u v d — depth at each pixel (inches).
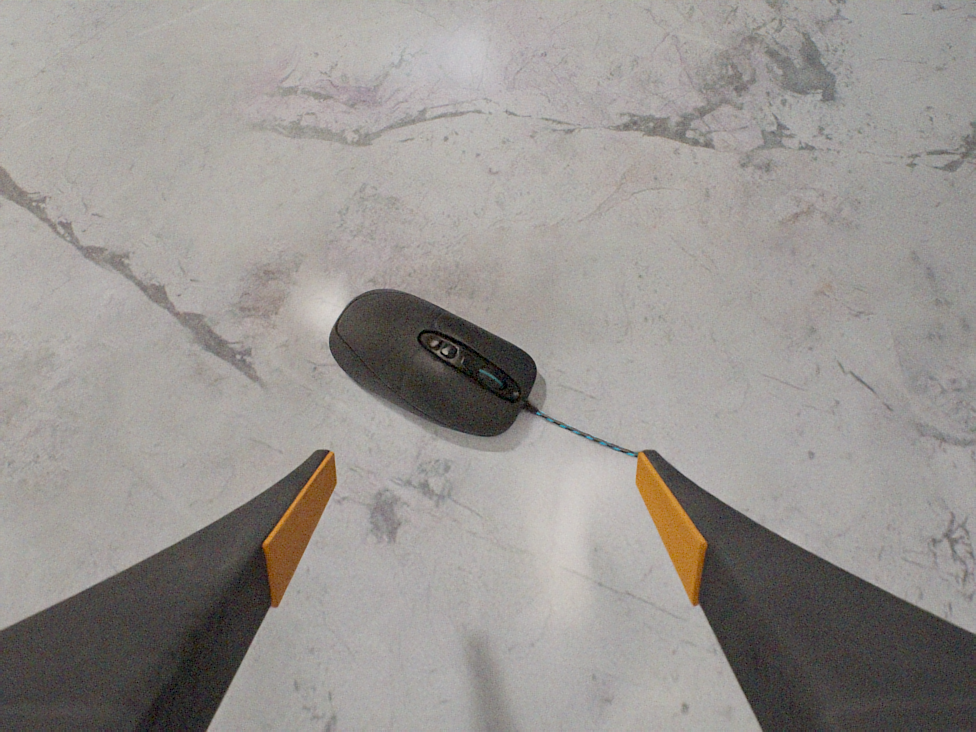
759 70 10.43
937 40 10.48
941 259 8.65
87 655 2.64
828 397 7.89
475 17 11.43
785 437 7.70
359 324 7.87
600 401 8.05
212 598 3.10
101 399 8.49
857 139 9.66
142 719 2.40
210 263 9.37
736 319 8.44
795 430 7.73
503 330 8.58
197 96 10.96
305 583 7.28
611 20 11.18
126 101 11.02
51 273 9.47
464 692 6.70
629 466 7.66
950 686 2.50
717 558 3.58
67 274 9.44
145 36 11.76
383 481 7.76
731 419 7.84
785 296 8.55
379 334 7.58
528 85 10.60
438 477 7.74
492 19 11.38
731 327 8.39
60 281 9.39
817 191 9.28
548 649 6.83
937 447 7.53
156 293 9.19
